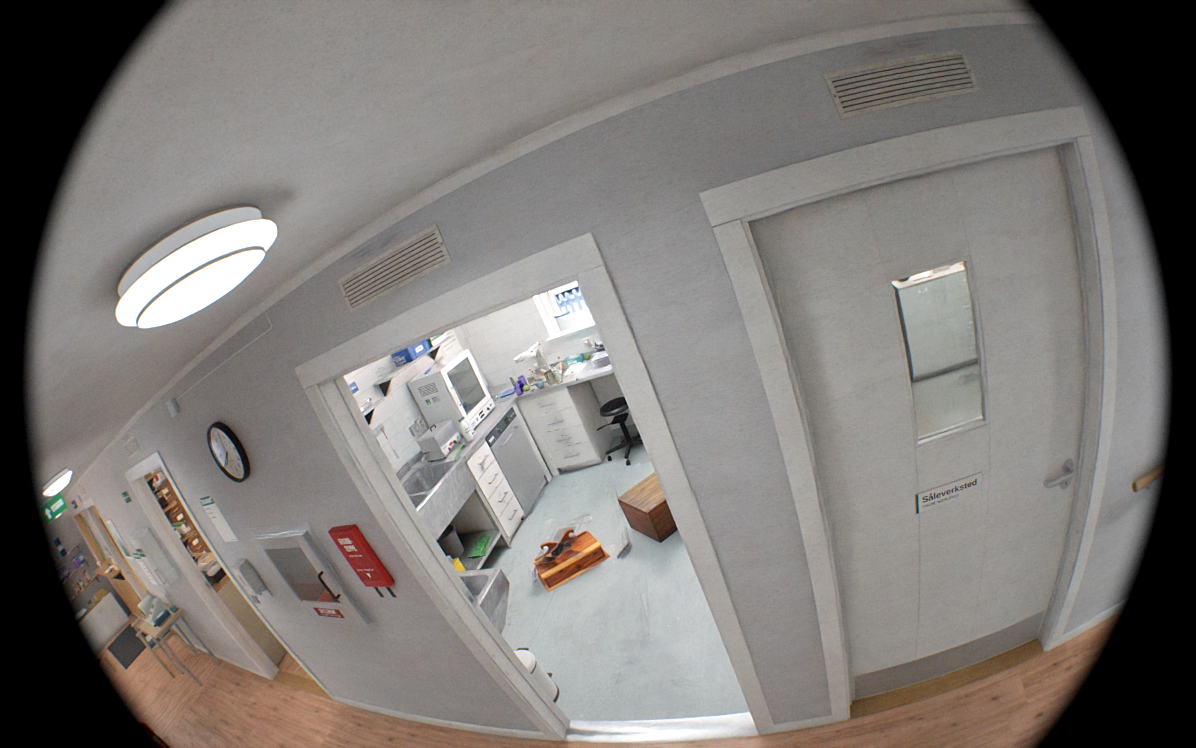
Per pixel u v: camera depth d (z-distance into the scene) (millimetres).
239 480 1938
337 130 519
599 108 1040
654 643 2646
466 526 4277
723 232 1103
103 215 291
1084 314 955
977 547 1328
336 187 765
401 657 2199
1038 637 1393
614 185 1132
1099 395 948
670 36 673
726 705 2053
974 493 1262
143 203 341
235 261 562
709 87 990
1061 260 940
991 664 1469
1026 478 1195
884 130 922
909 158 919
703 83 990
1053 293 982
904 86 859
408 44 390
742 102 987
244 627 3268
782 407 1226
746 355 1213
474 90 624
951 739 1273
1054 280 969
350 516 1820
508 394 5028
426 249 1301
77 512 4395
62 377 566
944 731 1331
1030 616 1371
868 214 1081
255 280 1118
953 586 1406
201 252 486
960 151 870
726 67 947
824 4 630
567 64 666
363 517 1797
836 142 967
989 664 1477
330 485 1781
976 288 1061
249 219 573
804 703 1678
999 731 1148
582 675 2592
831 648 1506
